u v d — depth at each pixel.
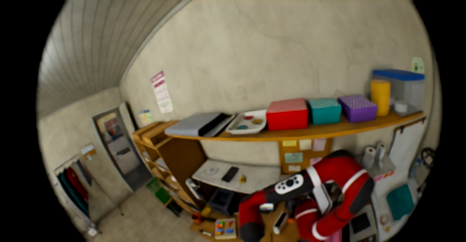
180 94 0.934
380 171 0.283
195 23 0.664
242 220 0.298
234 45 0.624
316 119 0.390
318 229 0.222
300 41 0.483
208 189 1.018
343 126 0.316
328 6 0.344
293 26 0.468
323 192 0.347
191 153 0.934
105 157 1.351
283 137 0.390
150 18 0.629
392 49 0.221
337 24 0.364
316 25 0.417
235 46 0.624
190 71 0.811
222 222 0.665
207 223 0.682
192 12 0.641
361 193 0.144
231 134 0.518
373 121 0.251
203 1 0.583
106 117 3.830
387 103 0.219
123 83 1.642
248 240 0.221
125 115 1.687
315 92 0.534
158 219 1.144
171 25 0.747
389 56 0.251
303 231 0.294
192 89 0.857
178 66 0.845
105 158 1.344
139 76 1.203
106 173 1.244
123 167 2.791
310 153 0.638
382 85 0.222
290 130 0.419
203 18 0.631
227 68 0.689
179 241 0.810
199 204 0.859
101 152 1.289
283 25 0.486
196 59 0.756
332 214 0.205
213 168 0.903
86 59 0.444
